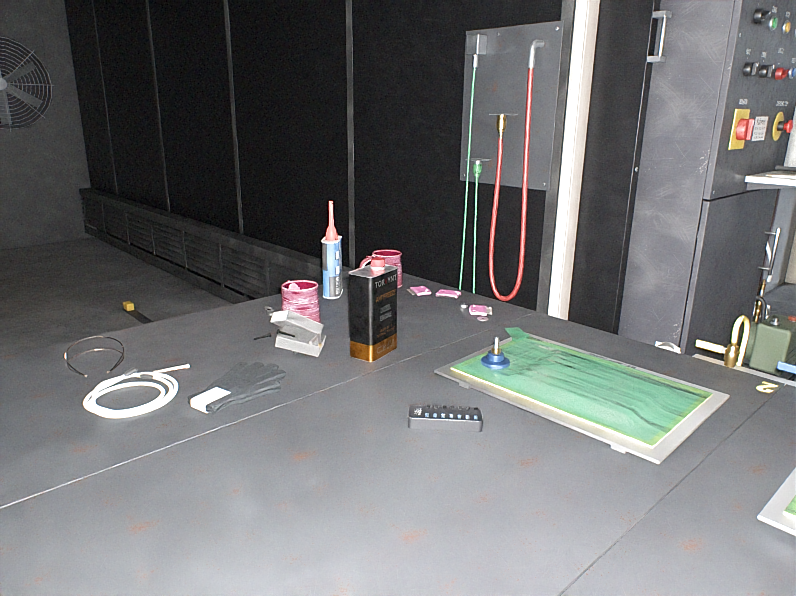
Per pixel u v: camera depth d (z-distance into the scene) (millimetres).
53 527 778
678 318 1821
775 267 4096
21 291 3903
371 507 824
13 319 3394
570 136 1846
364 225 2639
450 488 868
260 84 3028
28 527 778
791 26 1824
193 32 3433
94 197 5032
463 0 2020
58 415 1059
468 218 2191
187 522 790
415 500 840
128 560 723
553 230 1935
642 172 1815
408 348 1374
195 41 3436
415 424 1023
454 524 793
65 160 5190
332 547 748
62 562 719
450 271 2310
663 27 1662
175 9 3538
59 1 4903
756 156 1873
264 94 3019
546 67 1837
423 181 2322
